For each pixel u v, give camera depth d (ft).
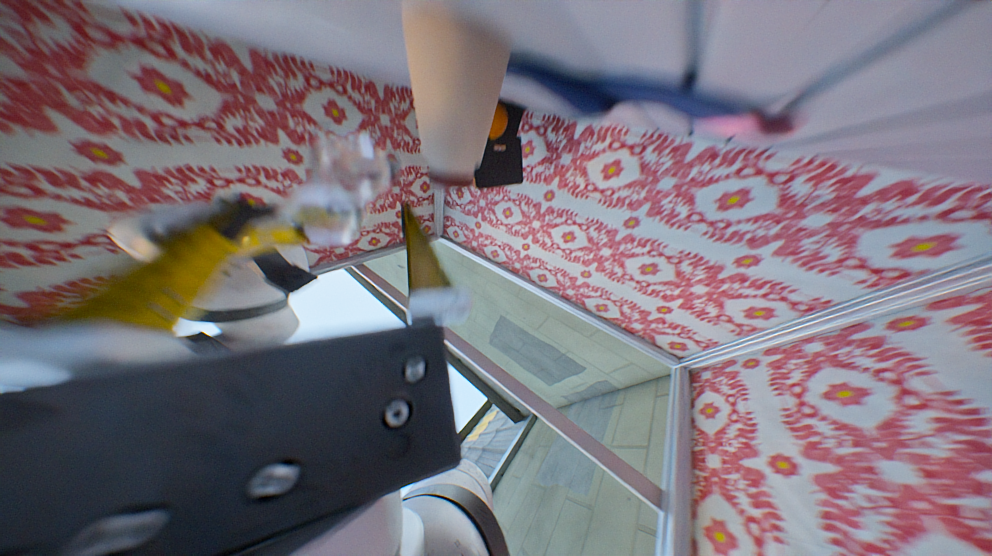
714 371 1.668
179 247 0.267
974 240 0.877
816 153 0.876
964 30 0.173
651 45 0.297
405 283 6.493
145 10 0.796
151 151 1.104
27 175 0.931
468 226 2.738
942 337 0.866
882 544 0.660
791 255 1.203
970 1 0.165
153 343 0.219
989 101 0.288
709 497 1.102
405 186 2.299
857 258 1.075
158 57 0.967
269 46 1.069
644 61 0.352
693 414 1.538
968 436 0.675
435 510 0.382
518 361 4.778
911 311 0.999
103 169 1.044
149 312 0.221
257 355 0.188
